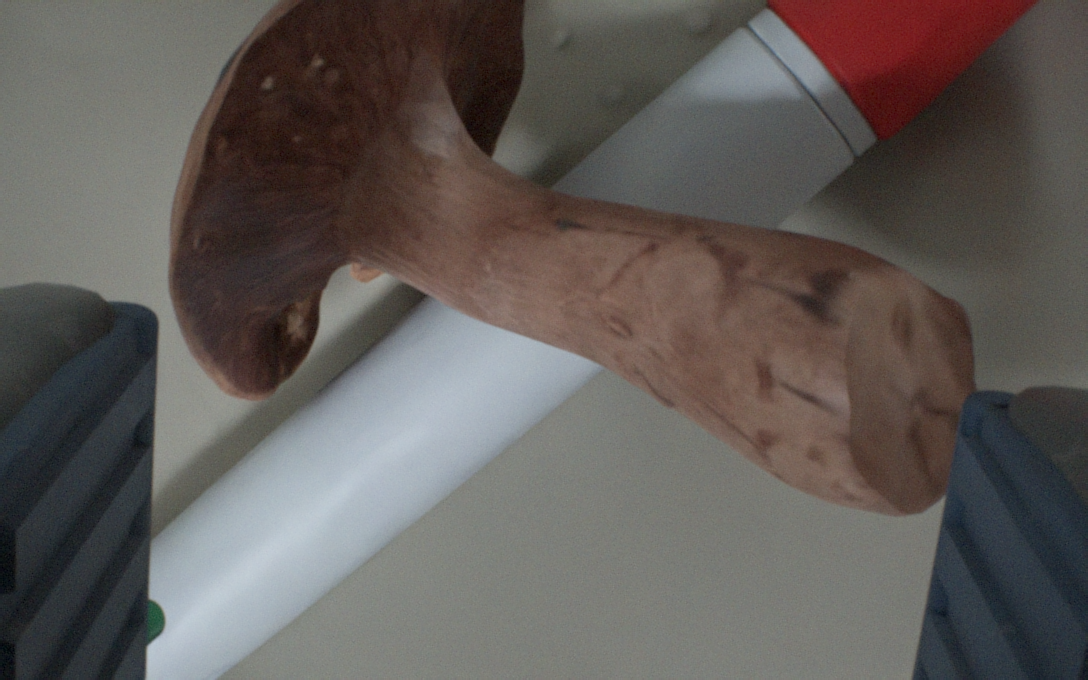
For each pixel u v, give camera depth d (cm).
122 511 9.6
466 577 15.5
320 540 14.6
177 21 17.0
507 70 15.1
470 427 14.4
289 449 14.7
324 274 14.2
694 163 13.9
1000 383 14.4
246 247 13.3
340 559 14.8
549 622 15.2
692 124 14.0
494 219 13.1
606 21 15.8
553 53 15.9
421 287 13.7
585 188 14.2
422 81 13.4
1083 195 14.4
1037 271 14.4
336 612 15.8
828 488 11.9
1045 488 8.8
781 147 13.9
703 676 14.8
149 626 14.9
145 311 10.0
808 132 13.9
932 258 14.7
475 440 14.5
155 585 14.8
